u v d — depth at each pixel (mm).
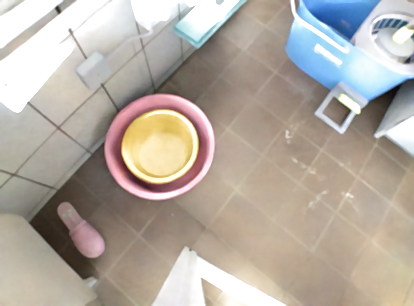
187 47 978
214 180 896
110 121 864
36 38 360
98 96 727
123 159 865
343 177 922
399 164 948
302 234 857
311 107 999
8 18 314
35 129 600
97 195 864
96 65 596
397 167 943
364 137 972
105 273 794
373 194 907
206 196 879
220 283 674
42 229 821
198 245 832
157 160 901
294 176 914
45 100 571
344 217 879
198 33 770
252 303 663
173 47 894
